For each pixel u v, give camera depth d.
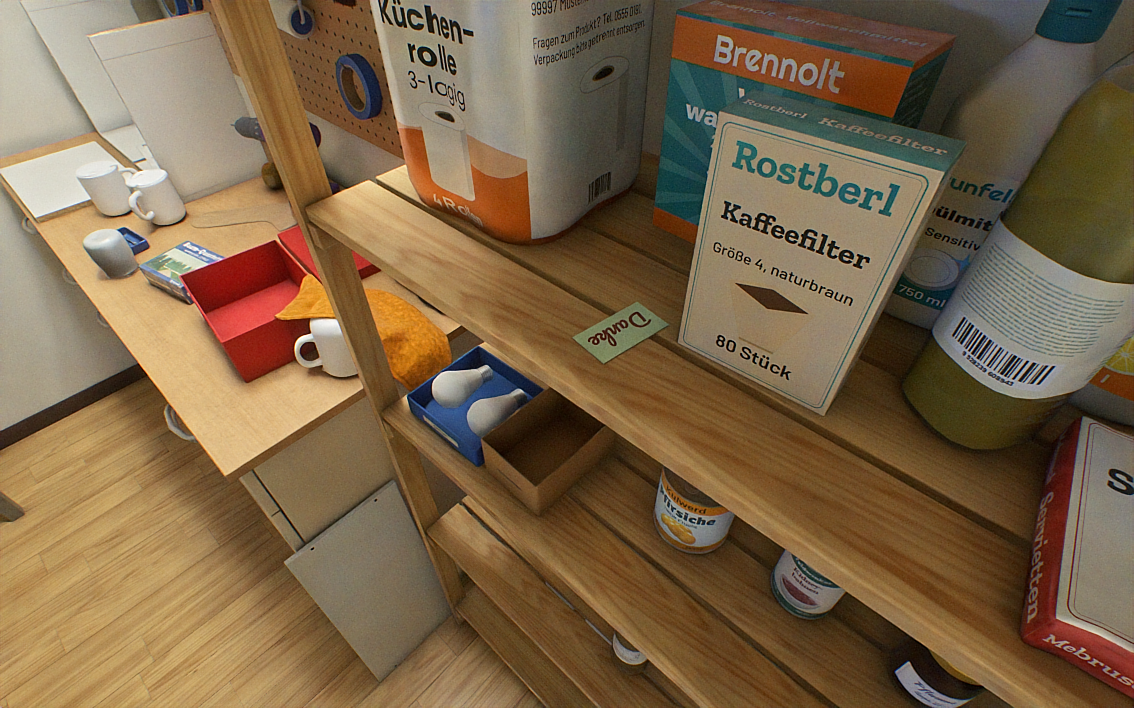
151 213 1.286
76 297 1.921
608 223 0.602
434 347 1.010
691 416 0.413
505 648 1.369
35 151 1.626
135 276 1.188
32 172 1.498
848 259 0.333
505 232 0.563
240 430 0.892
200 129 1.348
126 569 1.649
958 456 0.385
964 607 0.314
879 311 0.362
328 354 0.931
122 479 1.870
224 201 1.406
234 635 1.514
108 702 1.405
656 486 0.798
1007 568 0.330
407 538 1.257
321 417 0.917
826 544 0.342
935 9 0.467
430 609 1.456
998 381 0.341
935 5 0.466
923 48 0.379
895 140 0.302
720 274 0.400
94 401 2.110
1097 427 0.358
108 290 1.155
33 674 1.453
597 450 0.787
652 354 0.460
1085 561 0.296
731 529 0.739
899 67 0.368
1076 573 0.291
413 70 0.514
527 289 0.523
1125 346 0.371
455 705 1.390
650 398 0.426
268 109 0.560
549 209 0.544
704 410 0.417
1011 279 0.316
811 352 0.387
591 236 0.584
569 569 0.704
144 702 1.404
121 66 1.187
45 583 1.623
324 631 1.518
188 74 1.279
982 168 0.387
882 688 0.606
